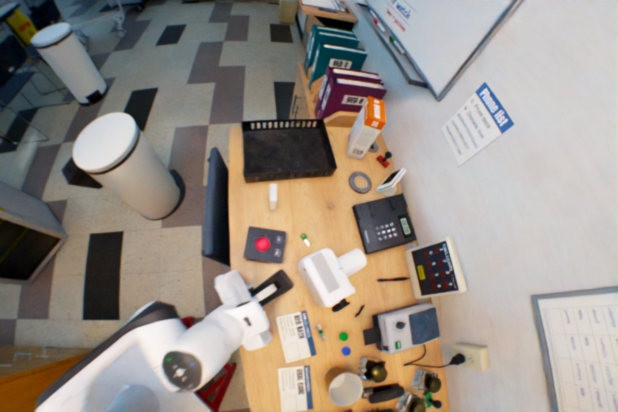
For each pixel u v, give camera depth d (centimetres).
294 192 79.6
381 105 73.9
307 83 118.1
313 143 89.6
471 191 57.6
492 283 50.7
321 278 57.3
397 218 78.0
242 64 207.3
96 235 115.2
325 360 60.1
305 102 114.6
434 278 67.0
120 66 174.8
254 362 55.6
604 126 23.1
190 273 124.5
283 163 82.8
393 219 78.0
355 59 99.4
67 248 105.7
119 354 23.2
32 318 82.1
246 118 178.9
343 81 83.1
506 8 33.8
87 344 89.3
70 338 86.9
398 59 68.8
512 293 44.4
